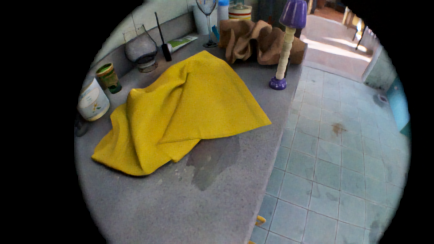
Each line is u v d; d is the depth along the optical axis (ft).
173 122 0.768
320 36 8.799
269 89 1.070
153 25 1.297
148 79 1.134
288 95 1.036
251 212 0.596
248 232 0.555
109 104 0.933
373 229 2.600
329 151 3.717
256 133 0.833
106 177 0.654
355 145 3.844
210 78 1.119
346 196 3.045
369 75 5.330
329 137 3.980
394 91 4.805
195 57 1.252
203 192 0.639
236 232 0.552
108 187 0.626
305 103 4.765
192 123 0.773
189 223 0.565
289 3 0.652
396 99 4.615
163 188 0.642
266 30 1.251
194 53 1.394
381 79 5.184
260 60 1.150
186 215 0.582
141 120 0.655
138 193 0.622
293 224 2.740
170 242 0.520
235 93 1.022
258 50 1.131
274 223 2.752
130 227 0.538
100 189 0.617
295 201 2.996
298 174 3.343
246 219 0.581
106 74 0.882
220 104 0.937
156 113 0.721
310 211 2.879
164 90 0.778
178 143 0.713
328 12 14.898
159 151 0.679
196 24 1.620
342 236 2.583
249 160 0.734
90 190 0.607
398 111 4.399
